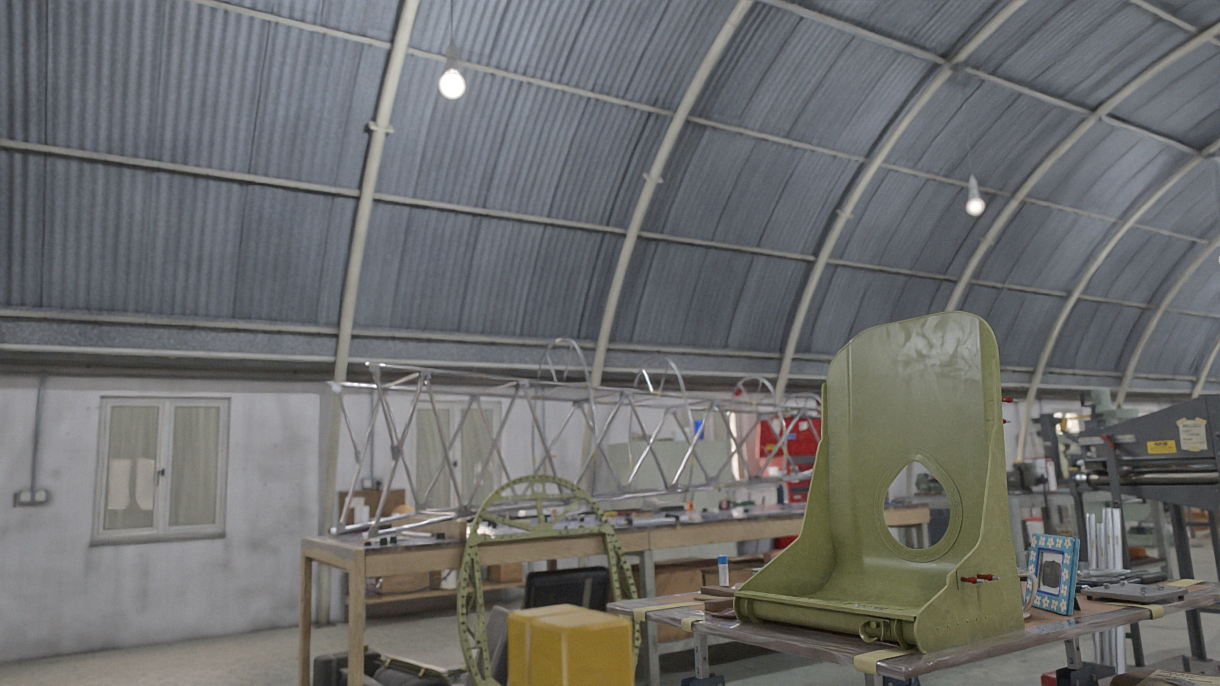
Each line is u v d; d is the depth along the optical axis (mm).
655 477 8021
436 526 4207
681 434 8374
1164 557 7163
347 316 6579
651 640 4349
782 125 7651
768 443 9176
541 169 6947
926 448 1809
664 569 4653
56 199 5481
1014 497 6143
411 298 6953
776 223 8429
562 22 6145
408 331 7018
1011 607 1561
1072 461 3914
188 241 5986
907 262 9665
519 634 747
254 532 6676
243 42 5449
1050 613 1716
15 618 5785
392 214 6593
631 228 7503
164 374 6525
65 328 5772
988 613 1516
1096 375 12634
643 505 5708
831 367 2048
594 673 682
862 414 1970
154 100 5442
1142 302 12550
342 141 6114
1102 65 8296
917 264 9746
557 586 4288
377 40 5677
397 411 7458
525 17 6023
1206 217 11687
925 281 9992
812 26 6863
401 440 3969
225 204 6001
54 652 5868
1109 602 1816
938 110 8183
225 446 6710
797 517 5023
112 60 5218
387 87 5844
